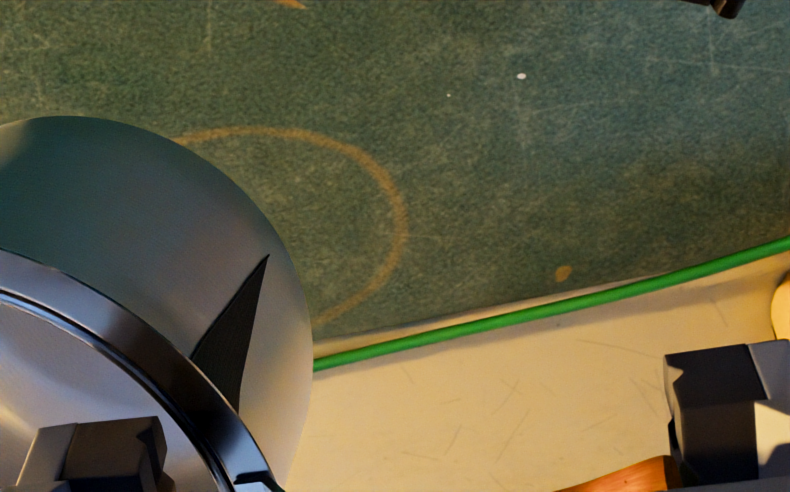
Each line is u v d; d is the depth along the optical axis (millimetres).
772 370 204
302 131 387
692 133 389
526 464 492
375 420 474
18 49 367
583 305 423
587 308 440
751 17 363
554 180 400
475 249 418
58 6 358
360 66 373
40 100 379
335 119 385
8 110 381
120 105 380
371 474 494
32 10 359
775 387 200
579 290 434
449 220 410
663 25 364
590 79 376
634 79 376
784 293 430
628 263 423
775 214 410
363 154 393
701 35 367
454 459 489
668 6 360
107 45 367
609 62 372
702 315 443
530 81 377
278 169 396
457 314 441
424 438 481
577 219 411
